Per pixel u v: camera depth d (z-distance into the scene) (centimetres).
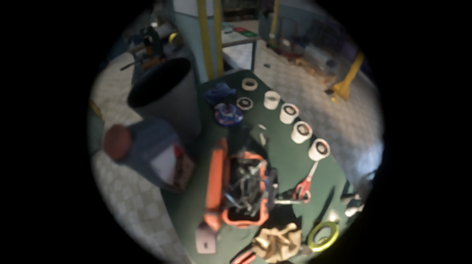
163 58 91.4
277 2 201.7
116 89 213.6
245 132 59.6
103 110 179.3
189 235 35.7
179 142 34.1
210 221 26.0
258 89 76.2
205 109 67.1
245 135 58.7
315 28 280.4
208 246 28.1
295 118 64.5
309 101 185.8
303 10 234.9
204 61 82.1
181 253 80.1
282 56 268.0
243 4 419.6
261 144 56.3
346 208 37.7
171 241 86.1
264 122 62.8
